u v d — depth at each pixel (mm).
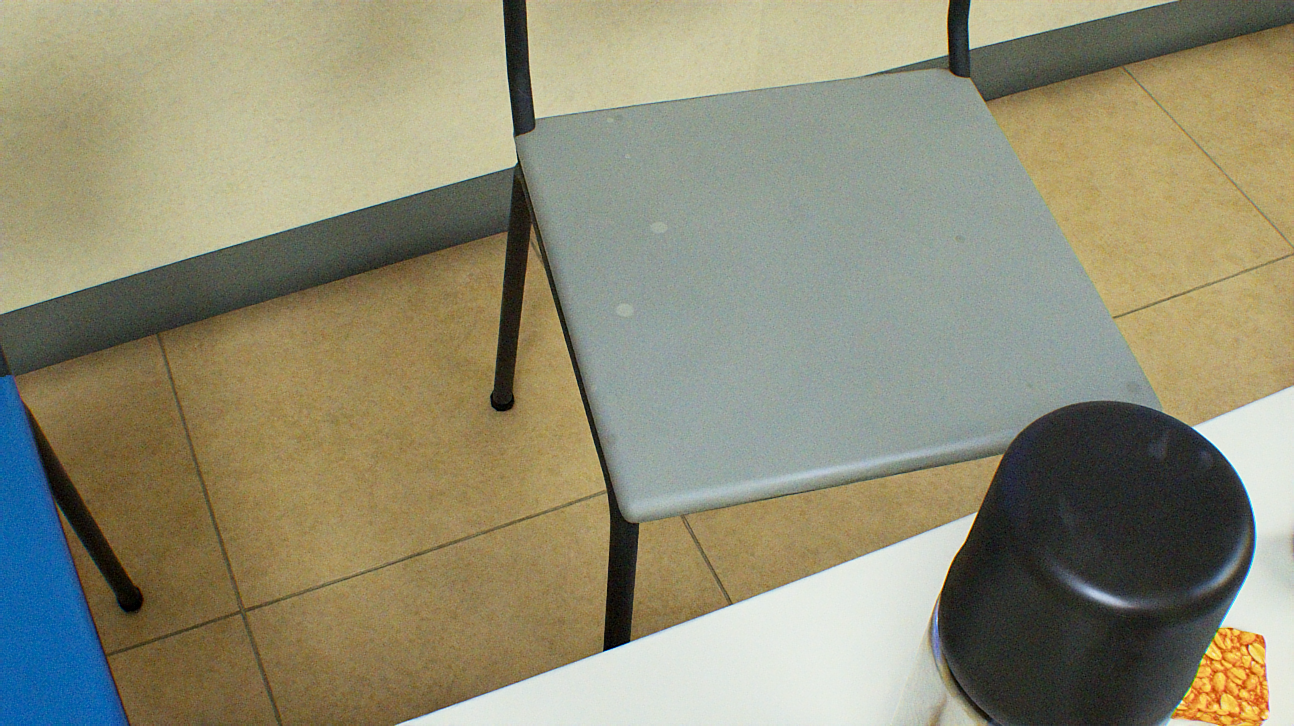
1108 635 353
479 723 610
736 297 1133
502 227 1814
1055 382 1088
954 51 1307
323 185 1651
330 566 1511
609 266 1150
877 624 645
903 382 1084
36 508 991
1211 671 615
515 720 612
